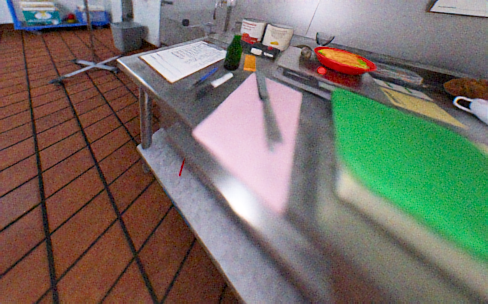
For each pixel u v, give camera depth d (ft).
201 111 0.916
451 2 1.657
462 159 0.566
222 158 0.649
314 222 0.503
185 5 4.360
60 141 2.411
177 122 0.942
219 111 0.928
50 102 3.125
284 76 1.320
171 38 5.128
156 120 3.023
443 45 1.783
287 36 2.234
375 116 0.746
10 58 4.481
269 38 2.331
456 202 0.424
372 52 2.103
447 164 0.537
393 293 0.392
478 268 0.376
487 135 1.034
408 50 1.959
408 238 0.465
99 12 7.892
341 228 0.497
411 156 0.550
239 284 1.092
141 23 6.532
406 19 1.919
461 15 1.636
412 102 1.329
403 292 0.395
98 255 1.453
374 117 0.737
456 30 1.708
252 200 0.624
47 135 2.475
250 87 1.226
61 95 3.342
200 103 0.982
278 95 1.169
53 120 2.743
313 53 2.011
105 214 1.714
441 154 0.576
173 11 4.773
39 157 2.168
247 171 0.612
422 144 0.611
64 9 7.833
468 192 0.454
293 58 1.718
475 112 1.210
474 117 1.227
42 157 2.170
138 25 6.324
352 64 1.487
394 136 0.634
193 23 4.296
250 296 1.053
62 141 2.415
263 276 1.136
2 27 6.423
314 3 2.495
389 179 0.462
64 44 5.868
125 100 3.438
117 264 1.419
